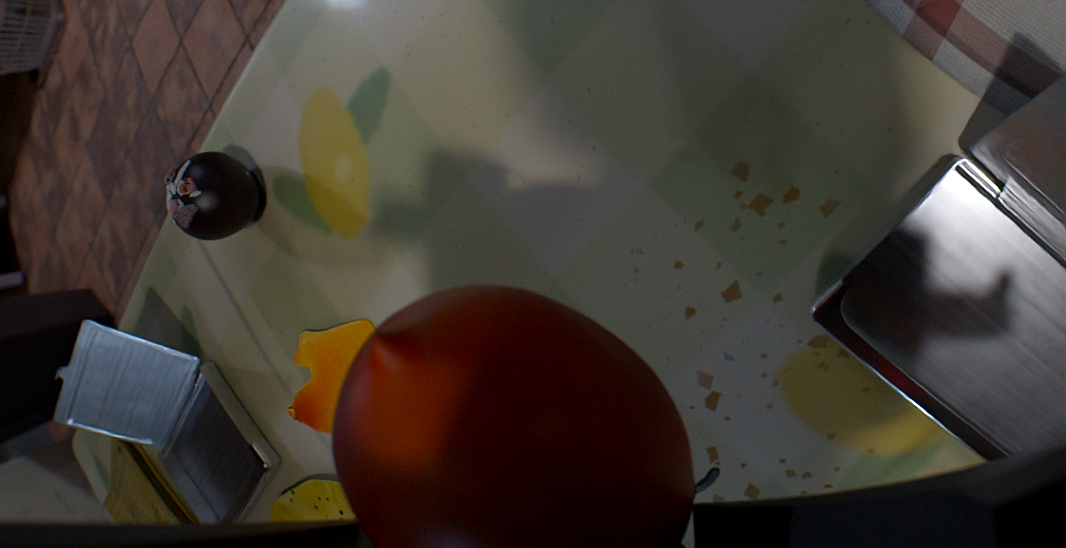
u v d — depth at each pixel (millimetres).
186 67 1137
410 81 173
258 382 169
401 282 165
